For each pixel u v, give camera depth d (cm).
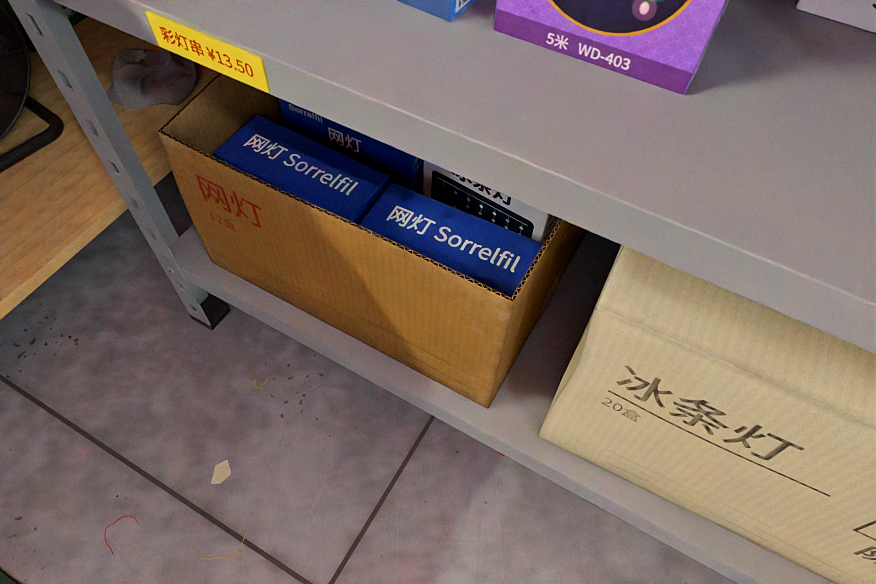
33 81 86.2
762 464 45.6
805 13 40.1
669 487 55.6
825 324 29.6
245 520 69.3
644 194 30.8
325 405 77.2
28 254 69.6
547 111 34.1
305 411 76.7
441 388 63.7
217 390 78.0
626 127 33.5
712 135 33.3
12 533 67.9
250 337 82.4
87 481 71.3
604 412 51.5
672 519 57.0
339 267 56.3
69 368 79.2
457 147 33.6
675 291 42.1
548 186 32.3
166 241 72.4
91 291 85.8
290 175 61.6
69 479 71.3
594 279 72.0
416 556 67.7
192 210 63.5
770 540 53.9
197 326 83.1
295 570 66.6
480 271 55.6
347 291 59.1
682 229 29.8
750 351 39.6
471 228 58.4
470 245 57.2
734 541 56.1
